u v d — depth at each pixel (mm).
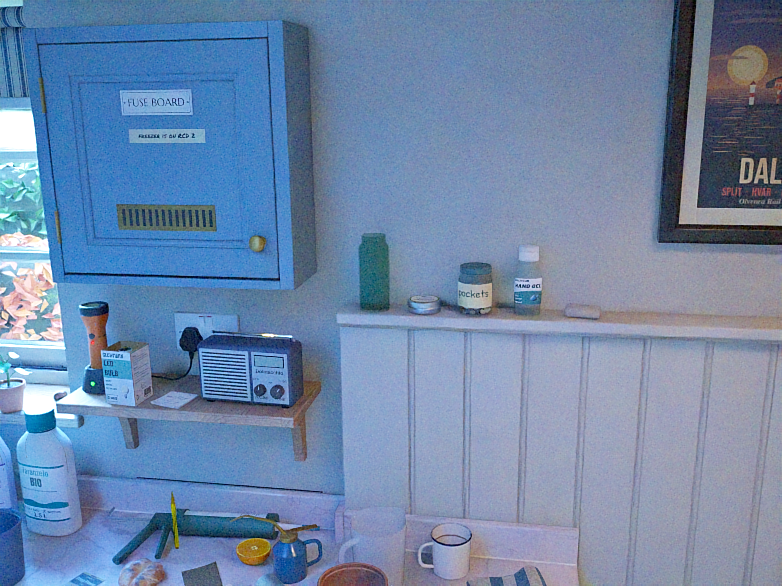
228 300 1635
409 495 1612
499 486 1568
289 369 1470
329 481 1700
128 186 1448
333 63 1475
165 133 1409
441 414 1551
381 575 1360
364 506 1633
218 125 1389
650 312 1488
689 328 1392
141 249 1465
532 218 1483
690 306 1472
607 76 1396
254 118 1365
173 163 1421
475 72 1434
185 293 1648
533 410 1515
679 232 1415
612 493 1529
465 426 1551
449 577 1511
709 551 1524
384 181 1514
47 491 1650
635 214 1448
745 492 1482
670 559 1543
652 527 1532
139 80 1390
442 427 1557
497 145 1460
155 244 1461
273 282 1436
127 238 1473
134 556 1605
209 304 1645
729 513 1498
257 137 1373
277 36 1323
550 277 1505
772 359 1412
